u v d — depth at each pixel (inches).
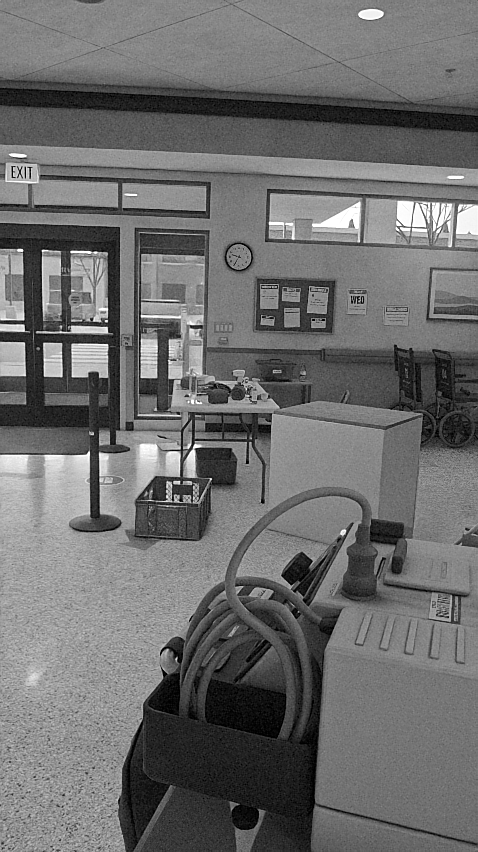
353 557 19.78
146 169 274.81
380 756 17.12
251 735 18.41
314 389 298.52
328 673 17.18
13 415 293.28
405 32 179.85
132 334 287.28
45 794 77.33
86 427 297.50
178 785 19.50
